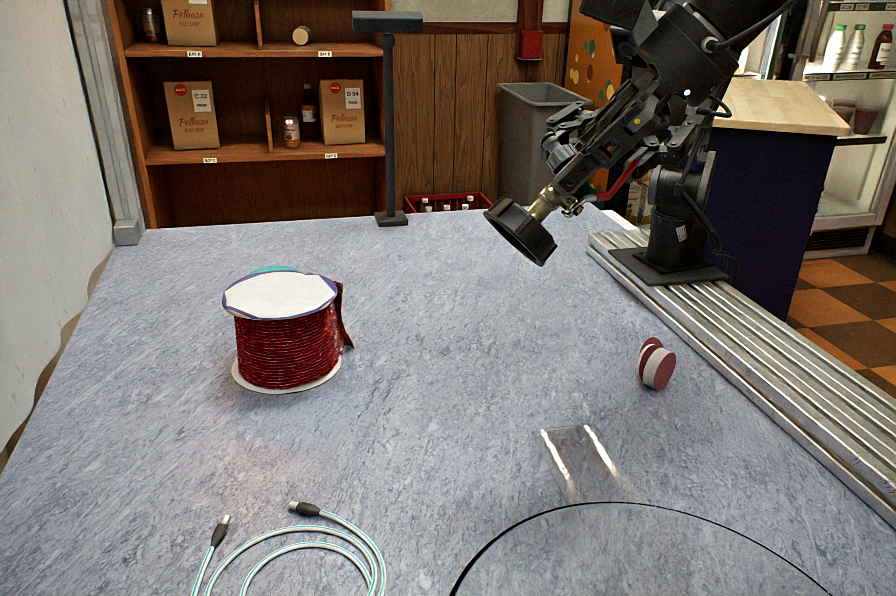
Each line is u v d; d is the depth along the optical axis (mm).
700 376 884
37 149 897
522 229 593
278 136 3066
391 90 1260
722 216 2017
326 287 860
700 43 533
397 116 3227
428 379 863
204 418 781
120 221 1242
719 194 1993
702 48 530
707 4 536
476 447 744
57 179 955
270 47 2703
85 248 1104
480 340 955
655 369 827
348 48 2744
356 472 704
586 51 3057
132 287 1081
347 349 925
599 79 2959
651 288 1038
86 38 1118
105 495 669
